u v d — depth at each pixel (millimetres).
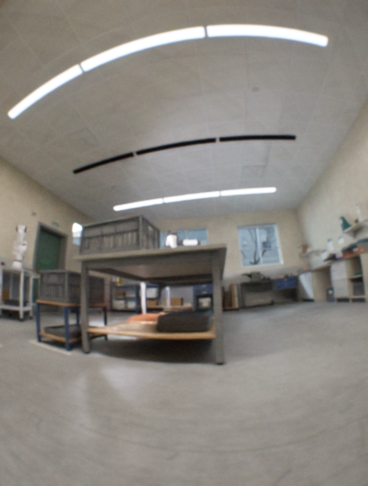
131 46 1343
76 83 1709
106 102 2154
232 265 5949
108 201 5120
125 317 4288
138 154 3329
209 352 1388
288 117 2445
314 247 4825
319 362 769
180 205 5690
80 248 1458
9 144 2302
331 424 289
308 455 212
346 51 986
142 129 2806
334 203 3521
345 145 2613
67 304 1333
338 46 976
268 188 4721
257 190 4775
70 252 4921
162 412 552
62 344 1387
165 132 2925
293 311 3082
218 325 1141
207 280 3589
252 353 1221
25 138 2333
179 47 1461
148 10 952
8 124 1893
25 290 3174
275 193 5022
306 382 609
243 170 4027
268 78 1808
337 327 1322
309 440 265
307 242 5289
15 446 176
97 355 1240
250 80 1891
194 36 1280
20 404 381
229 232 6224
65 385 660
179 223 6615
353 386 423
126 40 1288
